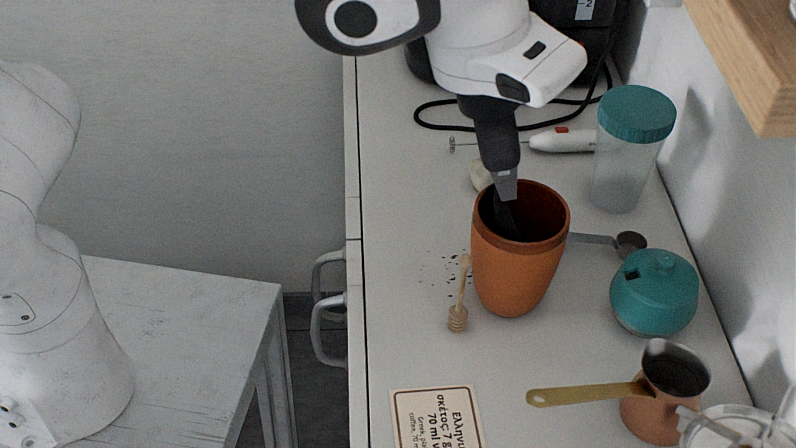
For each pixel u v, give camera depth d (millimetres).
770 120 516
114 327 1068
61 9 1382
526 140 1139
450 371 873
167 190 1667
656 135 946
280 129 1578
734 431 600
